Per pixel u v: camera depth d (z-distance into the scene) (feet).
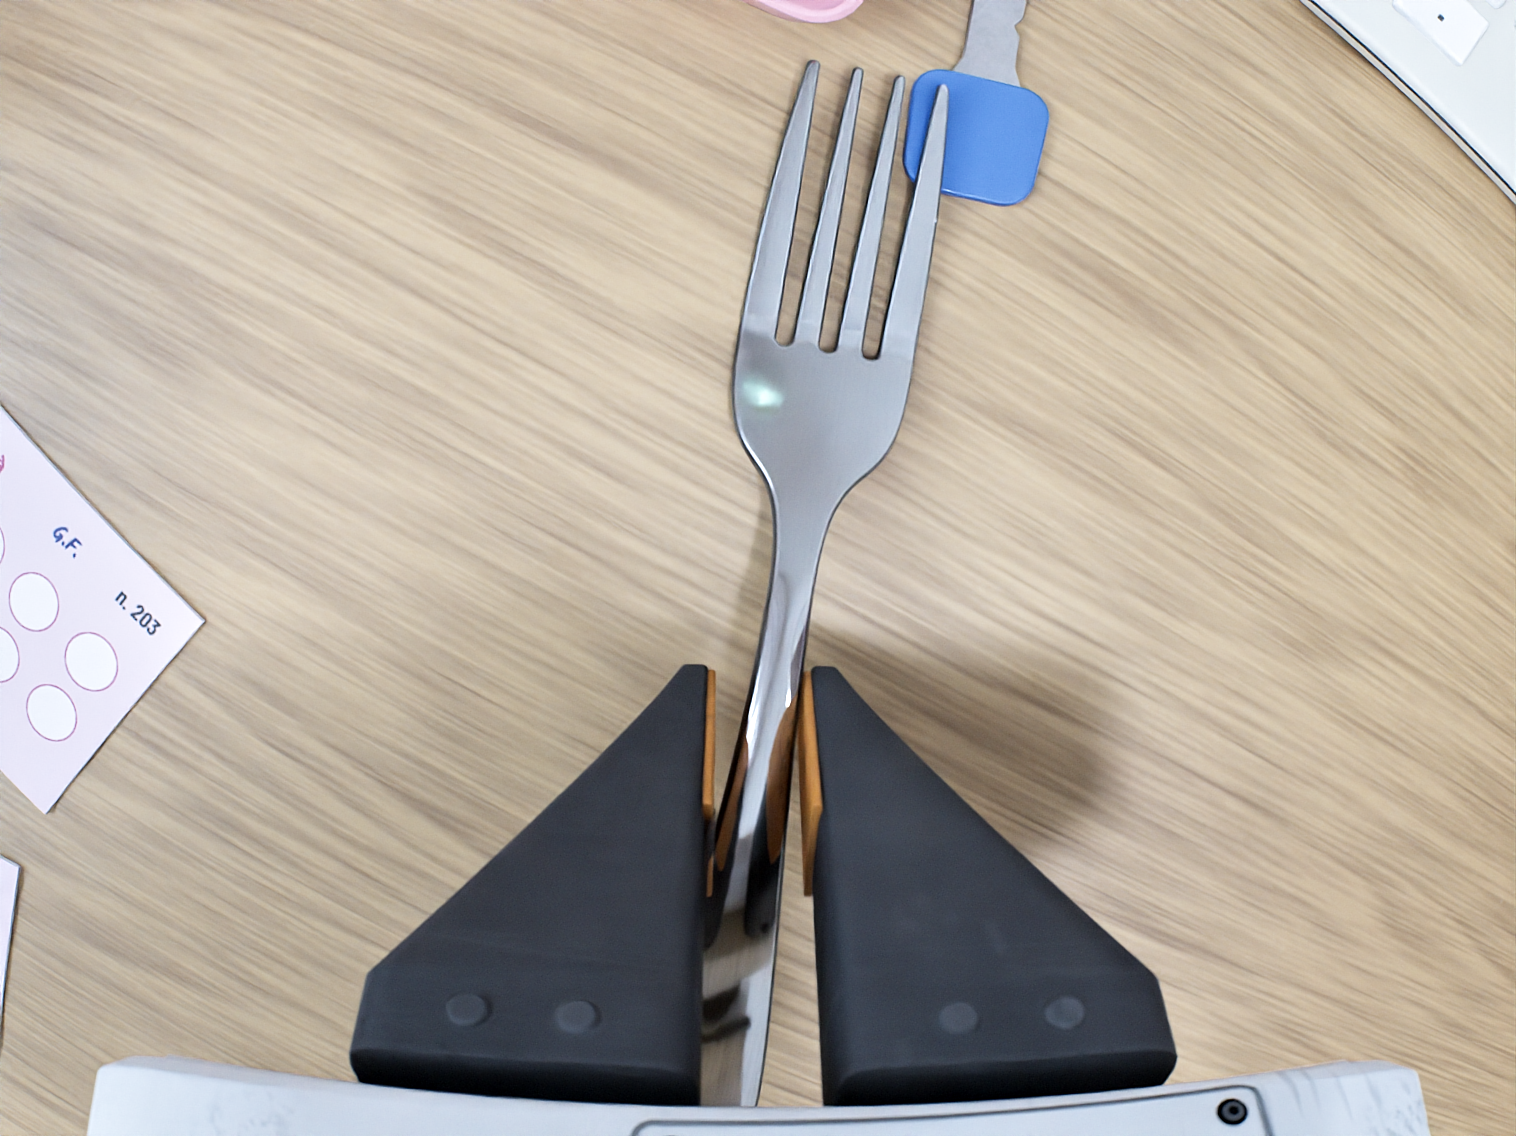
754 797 0.567
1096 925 0.438
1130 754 0.655
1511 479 0.654
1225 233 0.620
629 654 0.626
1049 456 0.629
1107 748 0.654
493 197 0.590
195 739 0.614
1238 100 0.611
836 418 0.601
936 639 0.638
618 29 0.582
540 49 0.581
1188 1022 0.684
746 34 0.588
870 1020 0.397
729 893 0.567
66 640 0.598
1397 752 0.671
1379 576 0.654
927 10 0.592
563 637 0.623
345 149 0.580
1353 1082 0.354
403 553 0.611
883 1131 0.346
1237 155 0.615
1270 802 0.667
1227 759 0.661
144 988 0.631
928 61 0.596
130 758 0.613
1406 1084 0.354
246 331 0.588
